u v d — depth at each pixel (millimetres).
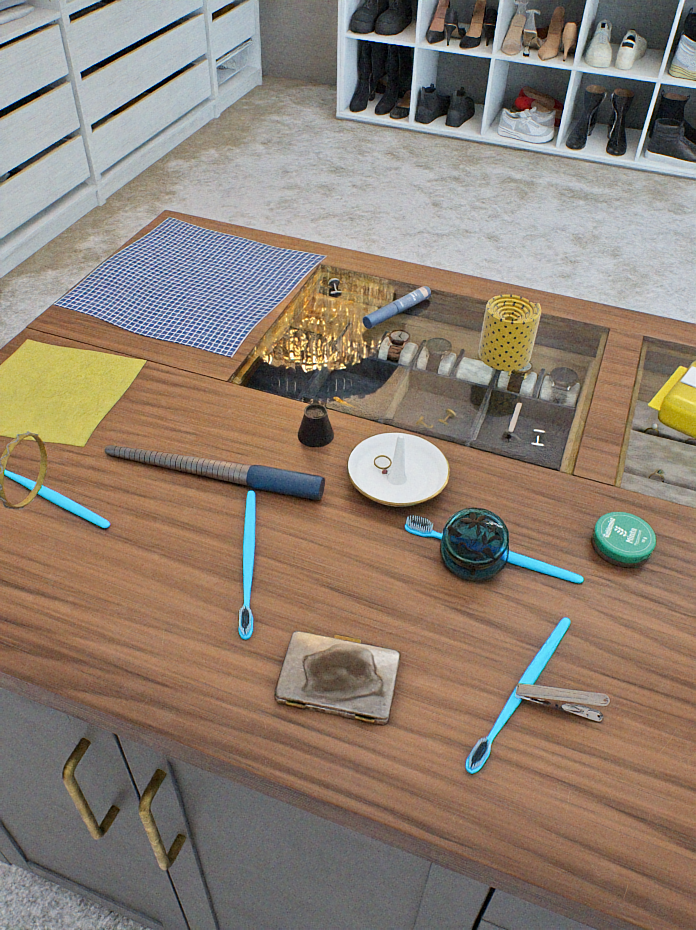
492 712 670
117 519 815
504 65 3701
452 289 1142
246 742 646
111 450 874
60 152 2907
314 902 863
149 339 1040
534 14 3654
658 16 3484
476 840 595
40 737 835
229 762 636
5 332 2567
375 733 654
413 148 3664
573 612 745
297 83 4230
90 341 1034
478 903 679
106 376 981
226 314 1084
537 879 577
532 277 2878
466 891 671
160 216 1279
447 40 3502
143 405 944
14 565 770
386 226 3128
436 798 617
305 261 1187
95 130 3062
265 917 977
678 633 731
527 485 863
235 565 776
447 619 736
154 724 656
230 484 854
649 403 935
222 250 1205
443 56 3918
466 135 3714
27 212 2830
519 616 740
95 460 876
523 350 986
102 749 773
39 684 680
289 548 793
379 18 3565
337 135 3751
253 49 4092
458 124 3743
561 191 3380
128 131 3255
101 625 723
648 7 3476
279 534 805
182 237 1231
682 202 3331
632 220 3208
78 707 678
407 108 3833
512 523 823
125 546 790
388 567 778
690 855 591
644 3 3471
